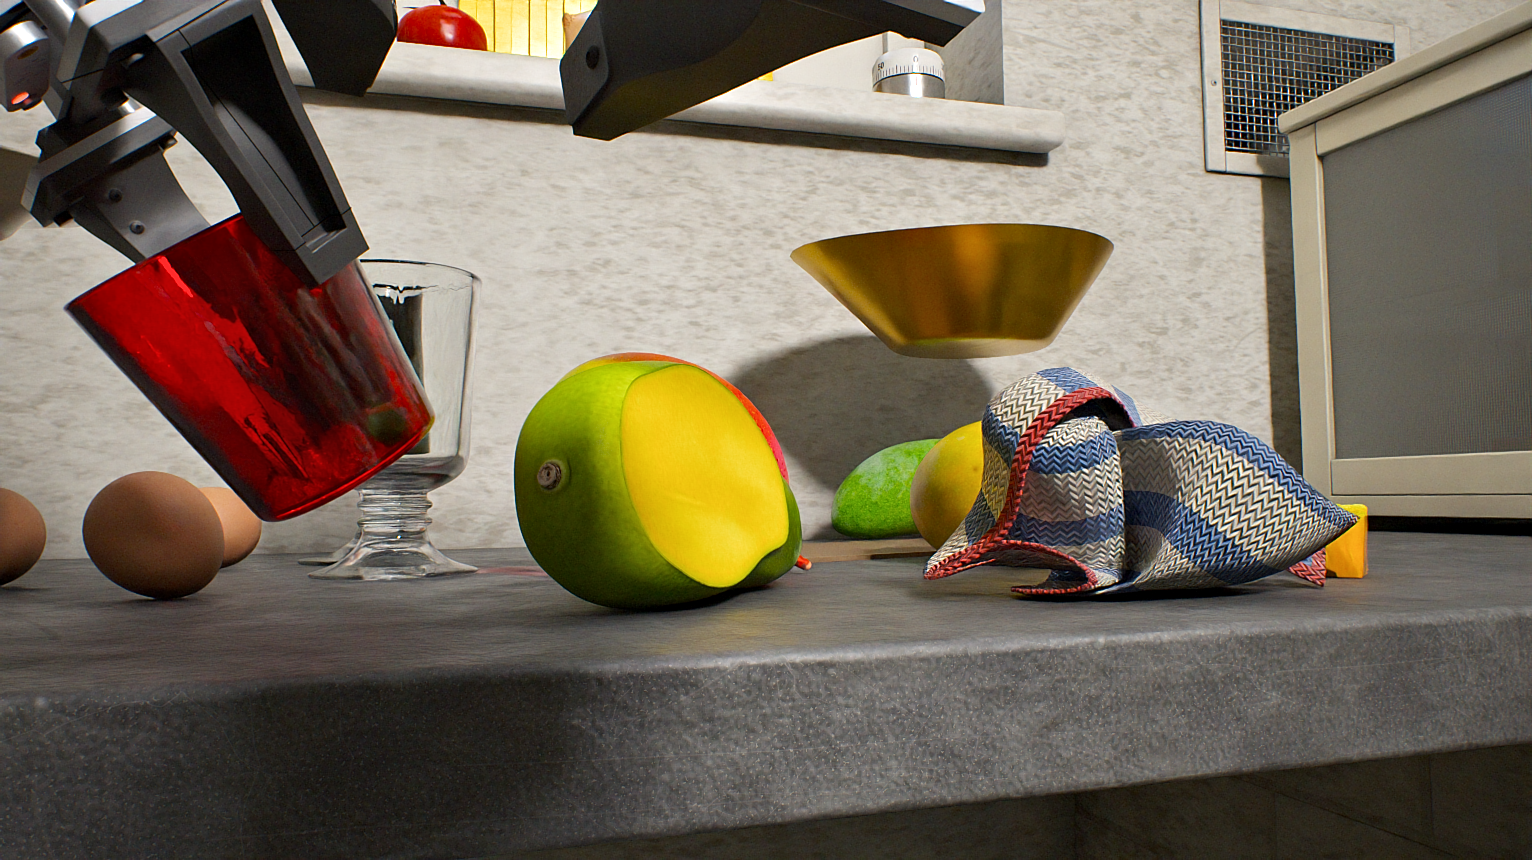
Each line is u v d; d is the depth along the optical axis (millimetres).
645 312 797
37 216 355
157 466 696
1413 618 294
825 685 242
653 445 310
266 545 712
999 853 853
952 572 335
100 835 199
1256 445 323
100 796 199
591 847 761
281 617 319
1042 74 910
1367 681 287
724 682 235
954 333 658
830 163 848
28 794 196
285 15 169
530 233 776
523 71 748
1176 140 946
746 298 820
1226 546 325
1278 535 328
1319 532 336
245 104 272
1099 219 918
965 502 486
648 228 801
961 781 250
